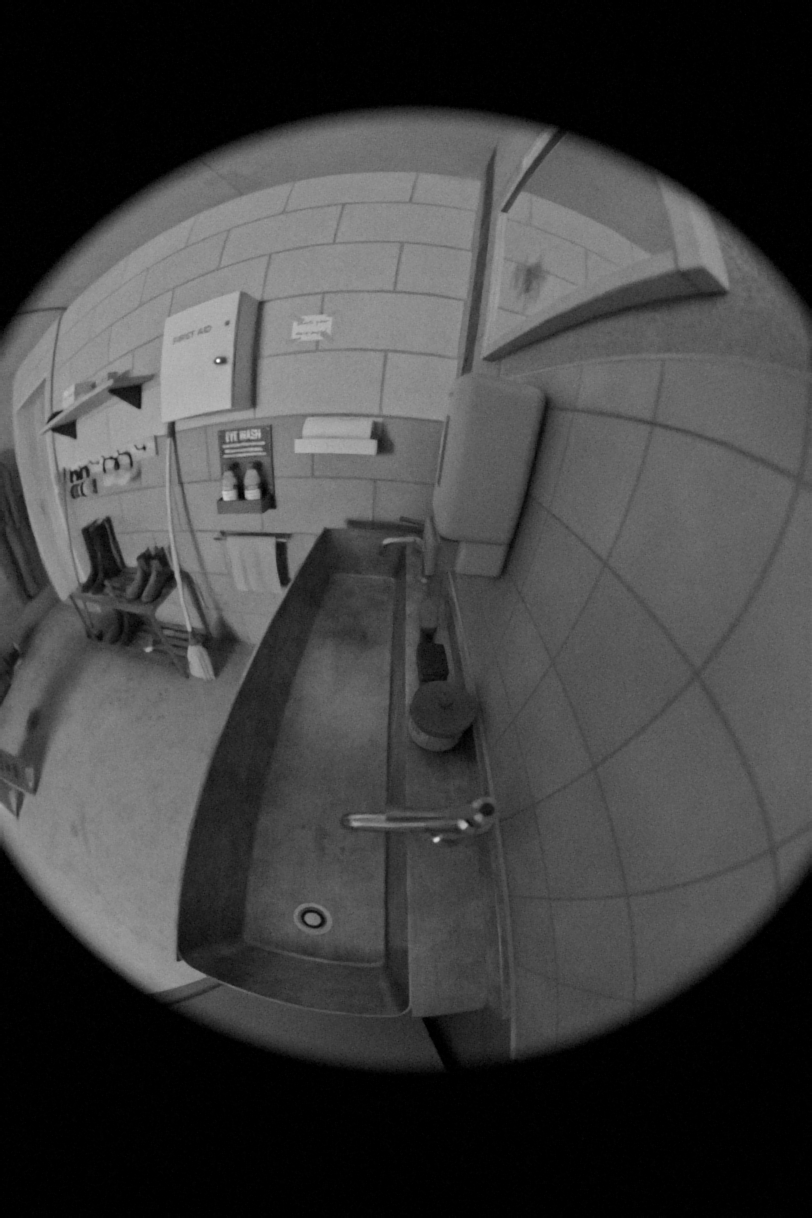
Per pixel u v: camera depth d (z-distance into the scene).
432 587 0.742
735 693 0.060
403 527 1.157
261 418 0.856
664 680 0.105
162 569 1.075
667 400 0.092
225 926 0.137
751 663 0.054
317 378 0.791
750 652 0.056
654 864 0.060
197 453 0.895
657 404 0.100
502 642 0.342
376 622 0.882
